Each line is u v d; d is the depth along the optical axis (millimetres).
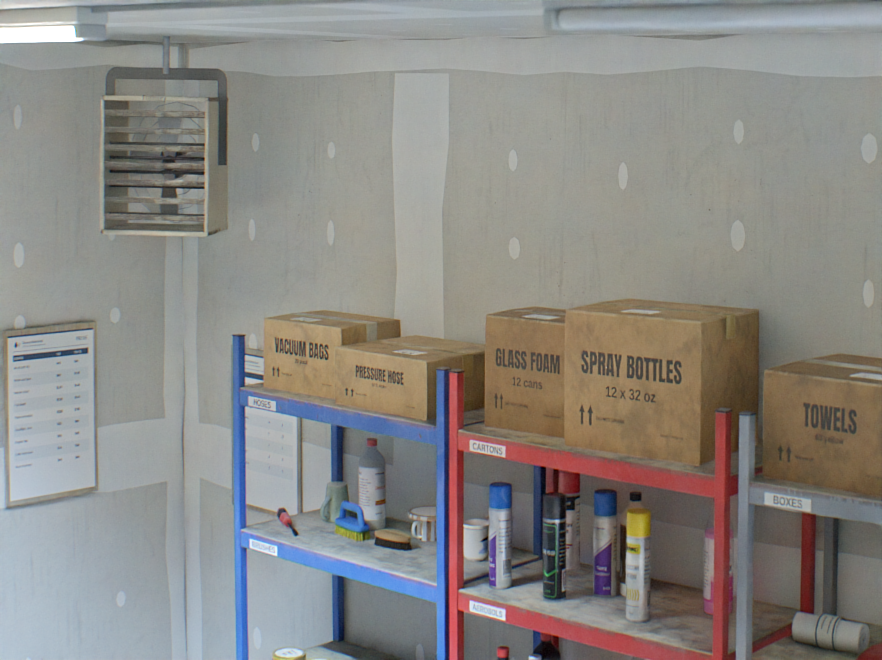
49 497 5485
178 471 5968
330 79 5542
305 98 5615
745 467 3998
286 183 5666
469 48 5170
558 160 4951
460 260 5178
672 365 4210
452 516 4564
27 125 5455
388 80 5379
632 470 4204
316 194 5575
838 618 4065
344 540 5034
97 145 5695
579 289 4896
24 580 5405
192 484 5961
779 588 4467
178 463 5969
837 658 4010
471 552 4839
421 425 4644
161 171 5238
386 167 5378
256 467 5724
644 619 4298
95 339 5660
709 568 4363
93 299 5672
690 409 4179
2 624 5325
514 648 5025
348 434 5468
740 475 4006
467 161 5167
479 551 4840
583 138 4897
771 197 4509
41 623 5455
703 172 4642
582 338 4357
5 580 5342
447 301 5209
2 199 5370
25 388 5416
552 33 4735
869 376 3927
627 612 4309
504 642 5049
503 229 5075
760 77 4537
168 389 5938
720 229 4605
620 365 4293
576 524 4777
